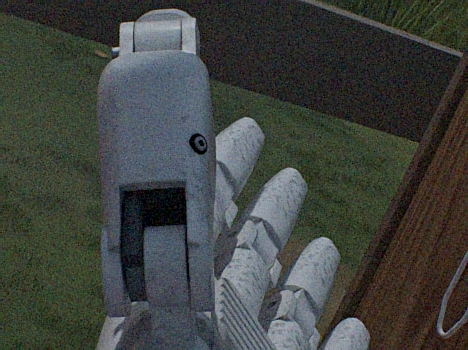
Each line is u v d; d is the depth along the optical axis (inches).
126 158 8.64
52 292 106.40
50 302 104.63
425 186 28.75
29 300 102.26
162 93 8.84
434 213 28.22
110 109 8.83
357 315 29.83
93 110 153.63
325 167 171.65
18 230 114.59
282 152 169.79
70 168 133.48
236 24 50.03
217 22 49.75
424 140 29.38
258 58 50.94
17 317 100.03
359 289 30.30
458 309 27.31
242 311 10.14
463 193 27.50
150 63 9.04
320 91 52.42
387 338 28.60
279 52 51.11
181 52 9.18
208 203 8.67
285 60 51.34
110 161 8.68
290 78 51.75
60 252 114.06
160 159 8.62
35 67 159.62
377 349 28.82
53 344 98.53
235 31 50.14
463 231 27.18
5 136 134.11
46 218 119.49
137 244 8.37
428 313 27.54
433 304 27.47
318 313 13.79
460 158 27.88
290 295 13.43
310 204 153.77
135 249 8.33
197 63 9.11
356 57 52.27
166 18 10.31
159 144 8.67
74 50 173.41
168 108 8.78
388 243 29.97
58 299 105.70
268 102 190.03
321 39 51.44
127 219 8.50
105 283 8.37
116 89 8.90
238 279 12.49
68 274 110.72
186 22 9.88
